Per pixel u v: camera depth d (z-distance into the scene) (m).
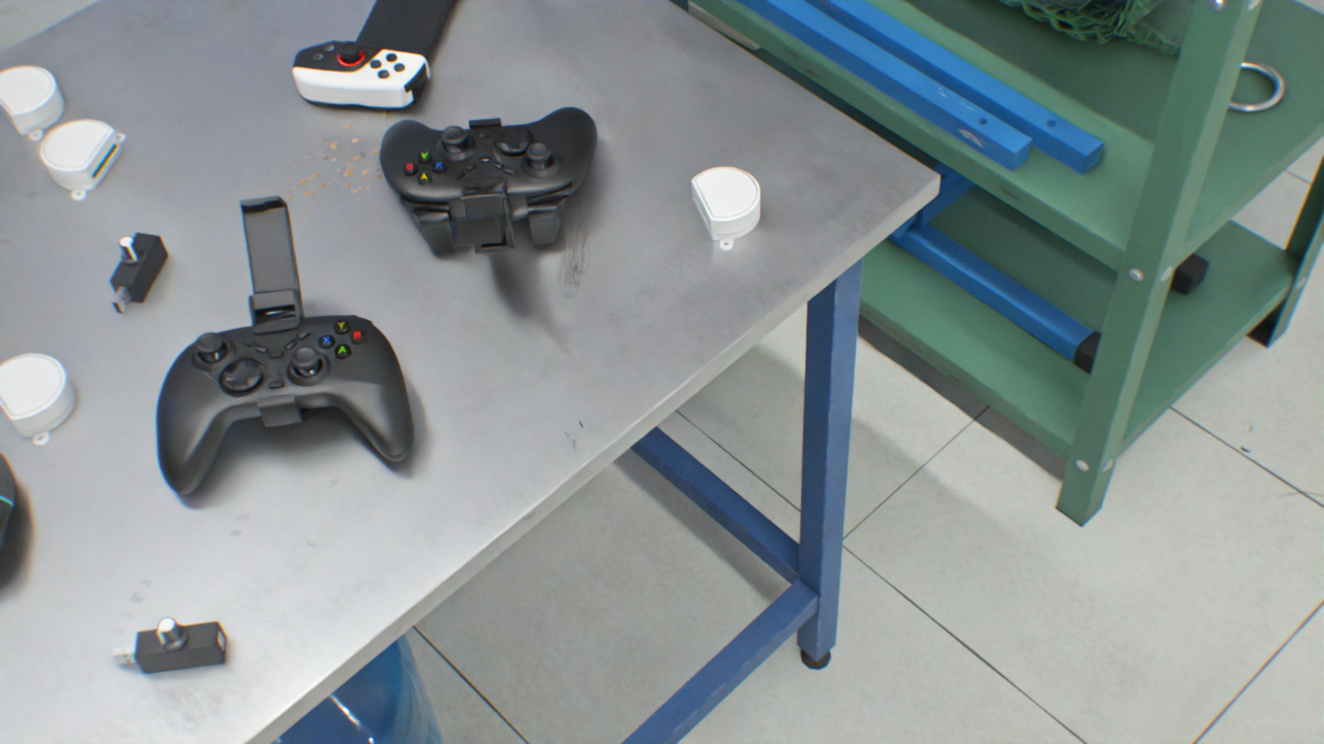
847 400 1.334
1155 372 1.759
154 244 1.100
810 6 1.651
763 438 1.878
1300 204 2.053
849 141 1.156
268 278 1.030
